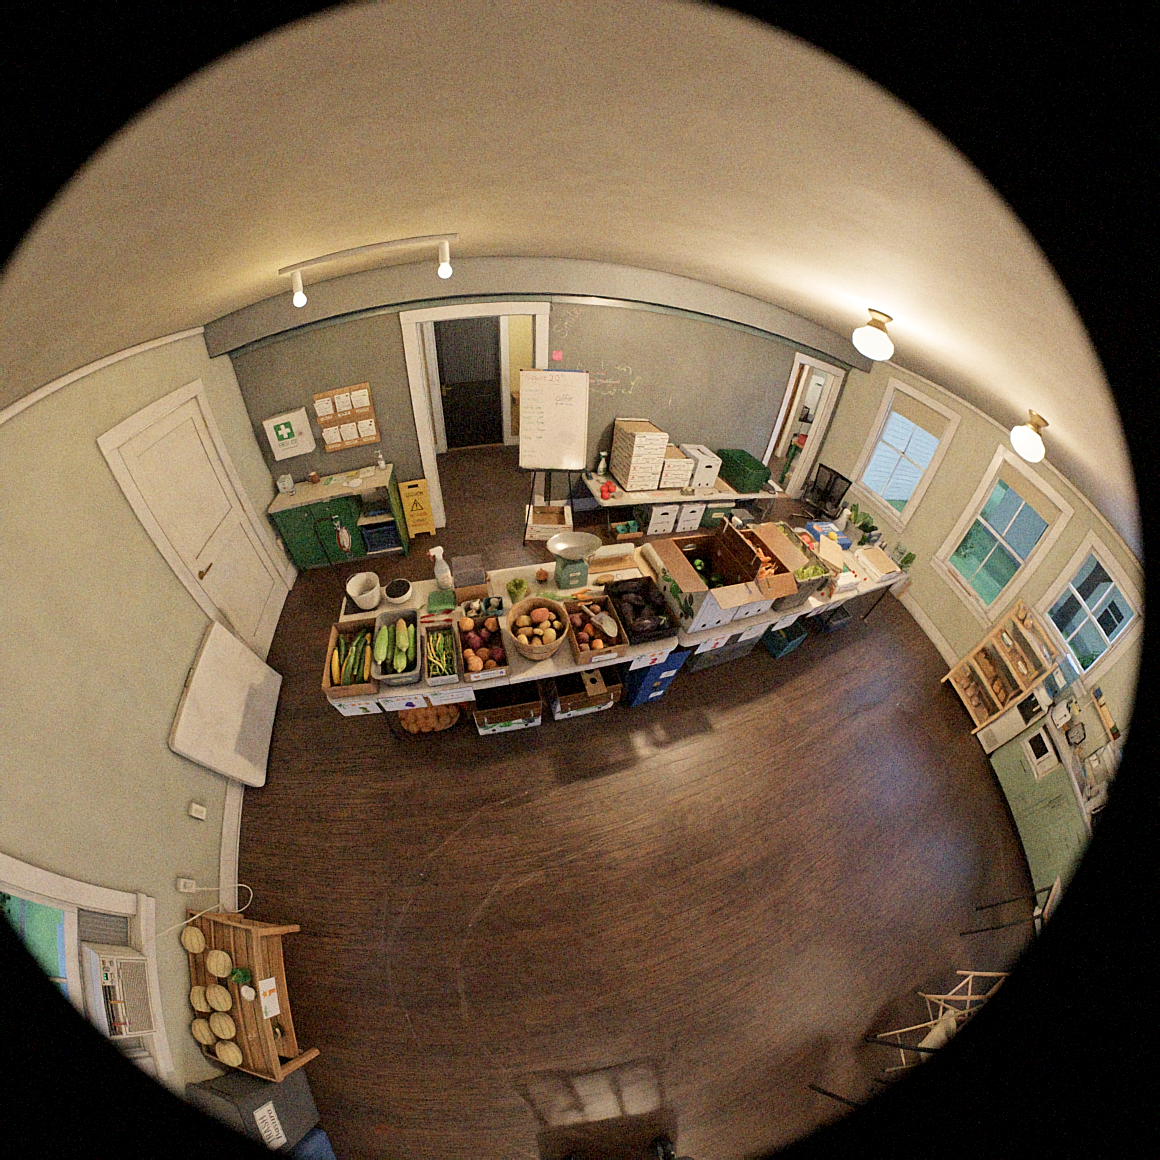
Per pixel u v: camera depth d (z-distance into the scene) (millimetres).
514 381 4492
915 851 1083
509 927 1296
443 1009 921
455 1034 811
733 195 392
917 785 1433
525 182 514
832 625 2473
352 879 1410
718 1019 757
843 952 809
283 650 2517
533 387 2728
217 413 1836
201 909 856
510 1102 480
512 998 994
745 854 1468
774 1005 719
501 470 4588
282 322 1660
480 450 5088
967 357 524
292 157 202
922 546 2473
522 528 3639
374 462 2984
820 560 1730
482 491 4189
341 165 287
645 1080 539
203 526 1786
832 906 1069
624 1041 760
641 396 3009
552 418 2850
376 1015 833
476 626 1773
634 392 2970
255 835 1475
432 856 1565
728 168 282
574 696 1955
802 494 4341
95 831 499
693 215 604
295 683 2309
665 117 180
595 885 1456
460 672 1612
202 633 1683
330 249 880
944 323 423
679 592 1773
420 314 2131
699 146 238
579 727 2151
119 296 310
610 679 2185
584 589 1958
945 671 2094
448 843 1626
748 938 1092
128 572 1086
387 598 1864
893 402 2389
